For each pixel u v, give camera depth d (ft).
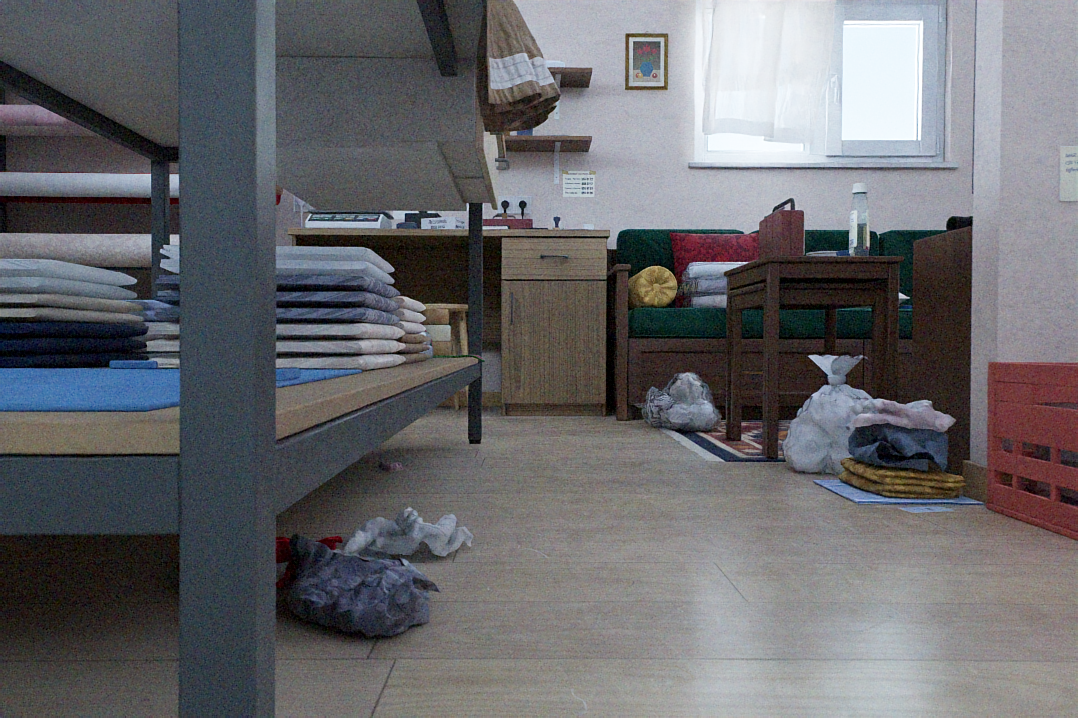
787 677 2.711
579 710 2.458
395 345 4.981
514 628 3.155
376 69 5.989
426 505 5.522
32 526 1.559
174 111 7.454
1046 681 2.705
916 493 5.718
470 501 5.666
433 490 6.082
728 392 9.249
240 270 1.544
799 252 7.860
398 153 6.144
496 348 14.123
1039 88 5.610
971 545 4.511
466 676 2.703
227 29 1.538
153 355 5.612
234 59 1.539
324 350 4.146
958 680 2.703
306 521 5.022
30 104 13.994
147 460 1.560
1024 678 2.726
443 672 2.735
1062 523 4.773
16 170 14.006
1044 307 5.630
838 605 3.458
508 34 4.922
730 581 3.792
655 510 5.388
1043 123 5.614
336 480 6.510
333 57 5.985
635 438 9.455
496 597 3.537
